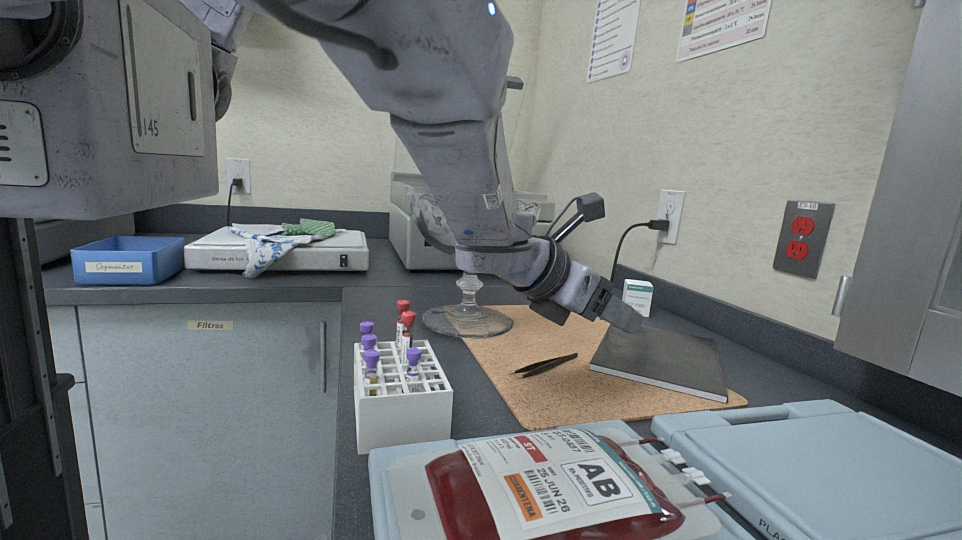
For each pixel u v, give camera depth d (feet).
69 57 1.080
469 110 0.691
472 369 1.932
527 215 1.368
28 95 1.076
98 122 1.164
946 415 1.642
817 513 1.090
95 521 3.064
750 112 2.518
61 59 1.073
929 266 1.442
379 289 3.093
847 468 1.282
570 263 1.527
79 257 2.647
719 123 2.727
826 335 2.109
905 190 1.505
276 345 3.133
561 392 1.747
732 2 2.634
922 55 1.464
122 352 2.868
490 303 2.948
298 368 3.215
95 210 1.173
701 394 1.783
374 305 2.727
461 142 0.770
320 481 3.470
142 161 1.403
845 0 2.040
